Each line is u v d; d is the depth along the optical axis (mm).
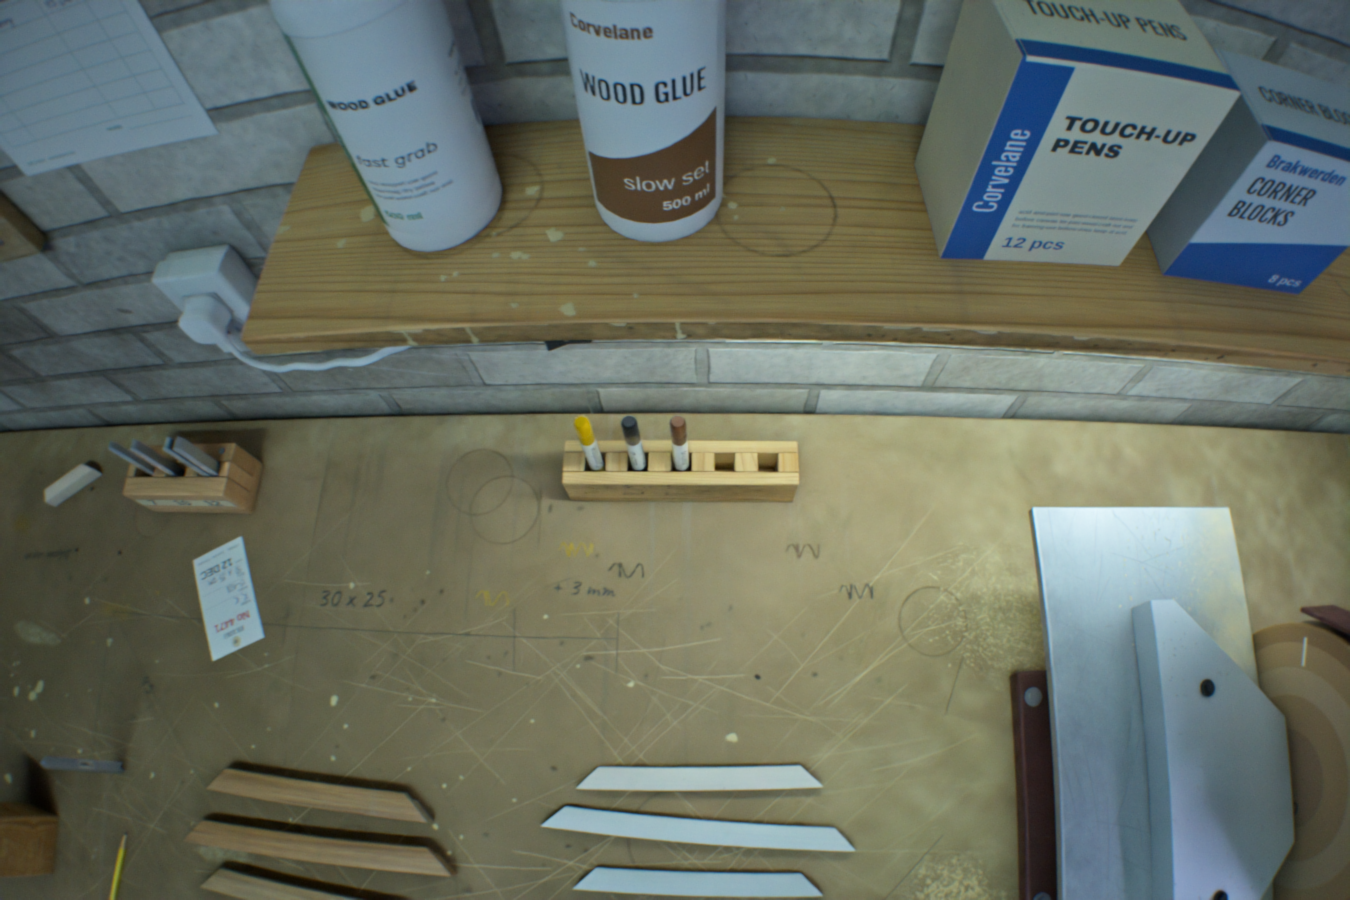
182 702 638
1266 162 261
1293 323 343
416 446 735
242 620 668
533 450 731
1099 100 248
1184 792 431
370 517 708
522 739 631
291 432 745
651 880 578
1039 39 235
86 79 311
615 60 250
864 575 682
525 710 641
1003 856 585
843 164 377
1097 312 342
